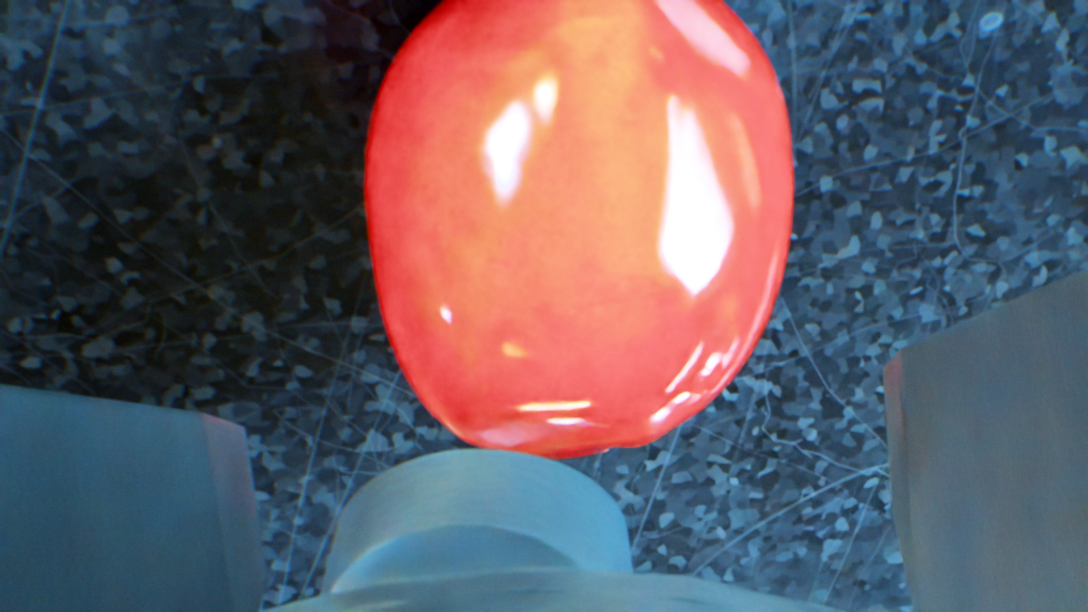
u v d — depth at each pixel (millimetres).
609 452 443
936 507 170
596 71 351
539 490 92
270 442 426
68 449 149
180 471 167
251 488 188
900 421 178
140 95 386
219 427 178
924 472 172
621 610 85
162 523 164
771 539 462
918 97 417
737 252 359
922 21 410
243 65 387
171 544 165
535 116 350
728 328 361
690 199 353
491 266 352
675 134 353
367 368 422
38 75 381
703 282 355
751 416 445
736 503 455
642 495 449
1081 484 140
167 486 165
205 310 409
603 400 358
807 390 445
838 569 469
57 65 380
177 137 391
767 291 367
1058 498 144
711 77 358
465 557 88
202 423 172
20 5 374
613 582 87
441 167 355
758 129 363
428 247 357
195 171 395
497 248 352
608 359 354
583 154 350
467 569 88
